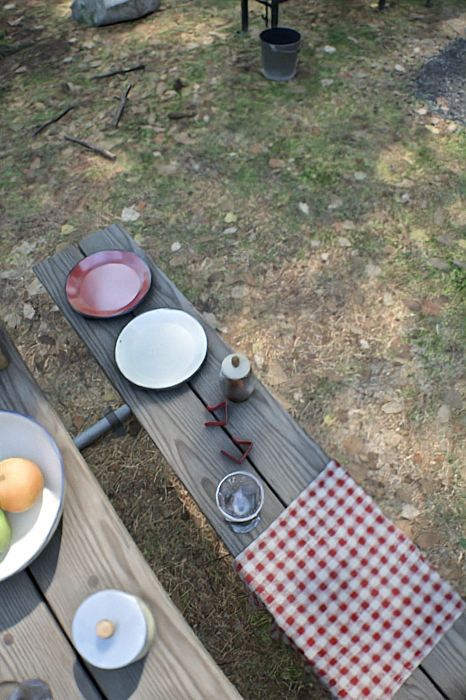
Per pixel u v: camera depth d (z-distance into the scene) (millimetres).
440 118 2335
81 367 1666
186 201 2083
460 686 786
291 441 1046
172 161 2226
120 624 549
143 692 559
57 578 637
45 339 1733
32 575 657
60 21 3144
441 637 830
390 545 925
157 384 1110
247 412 1086
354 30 2855
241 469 1018
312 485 992
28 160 2285
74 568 644
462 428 1495
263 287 1820
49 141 2355
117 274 1304
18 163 2272
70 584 633
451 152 2194
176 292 1275
